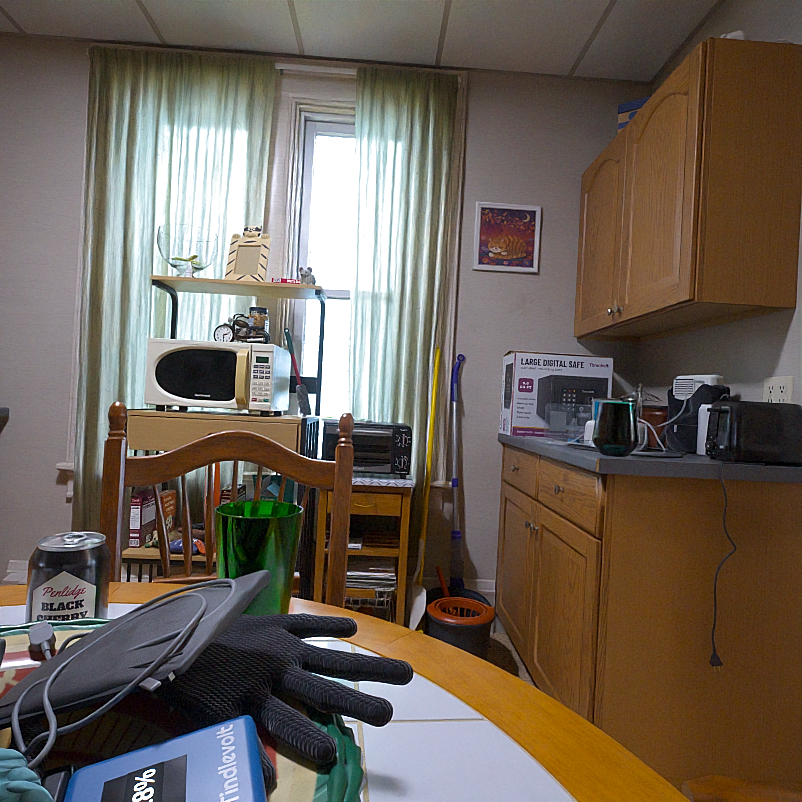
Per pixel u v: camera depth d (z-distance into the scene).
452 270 2.455
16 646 0.410
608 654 1.394
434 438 2.457
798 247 1.569
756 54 1.567
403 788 0.374
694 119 1.580
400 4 2.103
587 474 1.481
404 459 1.989
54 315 2.416
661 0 2.014
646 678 1.398
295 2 2.123
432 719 0.459
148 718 0.370
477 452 2.485
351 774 0.284
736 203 1.562
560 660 1.610
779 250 1.567
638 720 1.397
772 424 1.422
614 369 2.512
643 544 1.399
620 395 2.512
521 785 0.383
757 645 1.410
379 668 0.351
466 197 2.489
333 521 1.040
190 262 2.093
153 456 0.992
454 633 1.939
